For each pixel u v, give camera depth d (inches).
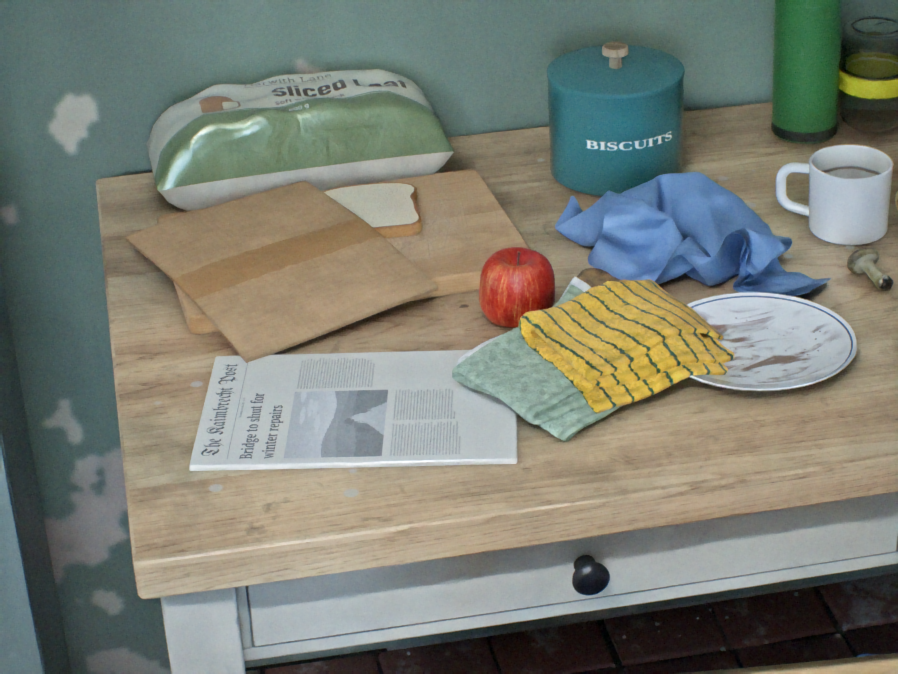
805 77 94.11
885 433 73.93
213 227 87.27
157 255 85.64
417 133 91.91
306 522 70.69
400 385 77.90
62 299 99.52
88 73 94.26
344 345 81.21
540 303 80.89
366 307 82.20
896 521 75.93
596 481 72.11
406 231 87.17
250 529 70.46
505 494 71.66
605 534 71.93
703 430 74.67
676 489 71.56
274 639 73.38
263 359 80.05
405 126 91.68
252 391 77.99
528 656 111.94
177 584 69.71
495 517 70.72
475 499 71.47
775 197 91.06
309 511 71.26
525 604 74.63
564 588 74.60
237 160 90.73
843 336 78.77
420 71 97.21
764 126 97.80
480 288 81.56
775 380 76.83
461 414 75.91
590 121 89.97
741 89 100.67
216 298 82.67
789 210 88.40
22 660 89.57
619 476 72.32
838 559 76.29
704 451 73.46
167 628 71.38
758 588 115.84
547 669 110.89
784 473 72.09
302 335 80.96
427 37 96.45
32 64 93.55
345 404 76.88
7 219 96.99
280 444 74.65
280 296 82.73
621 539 74.00
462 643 113.21
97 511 105.61
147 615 109.26
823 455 72.87
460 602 74.06
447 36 96.60
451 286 84.19
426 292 83.00
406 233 87.22
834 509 75.12
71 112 95.02
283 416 76.32
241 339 80.71
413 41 96.42
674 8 97.96
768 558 75.65
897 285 83.55
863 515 75.51
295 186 90.55
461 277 84.11
